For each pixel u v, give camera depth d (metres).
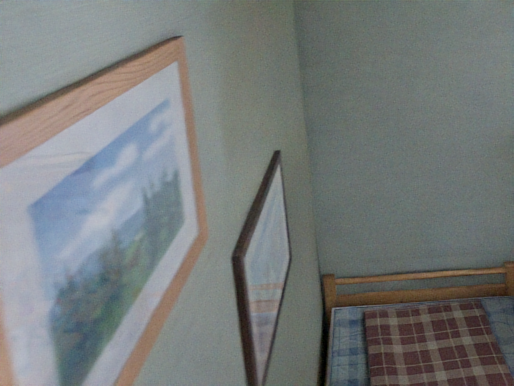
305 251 1.929
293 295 1.603
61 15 0.495
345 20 2.173
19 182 0.395
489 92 2.203
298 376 1.572
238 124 1.116
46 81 0.463
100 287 0.494
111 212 0.526
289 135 1.786
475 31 2.172
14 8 0.429
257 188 1.243
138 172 0.594
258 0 1.446
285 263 1.438
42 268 0.413
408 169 2.249
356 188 2.262
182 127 0.744
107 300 0.505
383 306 2.224
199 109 0.870
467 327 2.031
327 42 2.185
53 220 0.432
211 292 0.853
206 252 0.845
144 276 0.587
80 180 0.476
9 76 0.416
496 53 2.182
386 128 2.228
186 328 0.735
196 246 0.751
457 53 2.184
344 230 2.286
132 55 0.638
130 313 0.549
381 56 2.190
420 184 2.256
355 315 2.180
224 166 0.987
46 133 0.427
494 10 2.160
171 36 0.772
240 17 1.217
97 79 0.516
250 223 1.091
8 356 0.364
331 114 2.223
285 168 1.652
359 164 2.249
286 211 1.502
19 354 0.380
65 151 0.457
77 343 0.451
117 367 0.514
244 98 1.189
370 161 2.246
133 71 0.596
